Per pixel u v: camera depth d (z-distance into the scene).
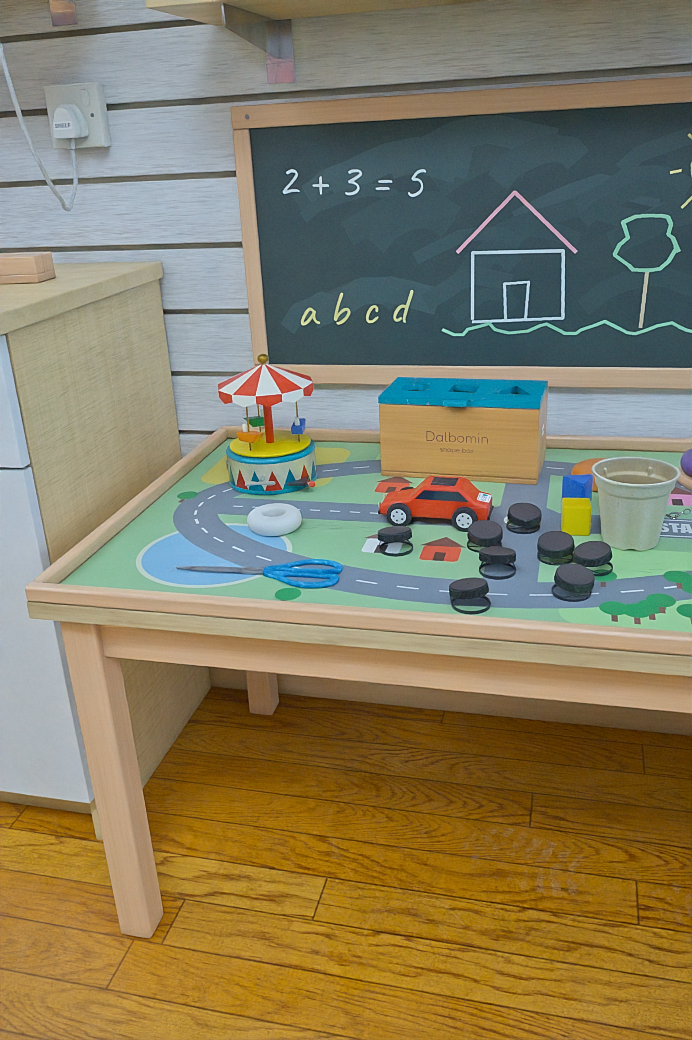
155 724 1.475
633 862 1.246
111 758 1.055
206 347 1.442
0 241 1.458
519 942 1.133
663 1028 1.016
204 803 1.403
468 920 1.169
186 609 0.919
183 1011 1.067
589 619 0.873
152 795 1.426
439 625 0.853
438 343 1.336
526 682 0.889
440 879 1.235
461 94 1.194
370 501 1.184
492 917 1.171
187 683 1.592
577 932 1.143
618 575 0.954
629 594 0.915
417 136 1.232
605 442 1.316
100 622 0.953
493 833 1.311
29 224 1.434
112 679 1.030
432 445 1.229
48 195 1.407
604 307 1.259
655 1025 1.020
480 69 1.191
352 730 1.556
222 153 1.316
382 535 1.025
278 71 1.251
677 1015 1.030
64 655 1.200
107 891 1.246
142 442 1.381
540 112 1.184
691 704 0.854
